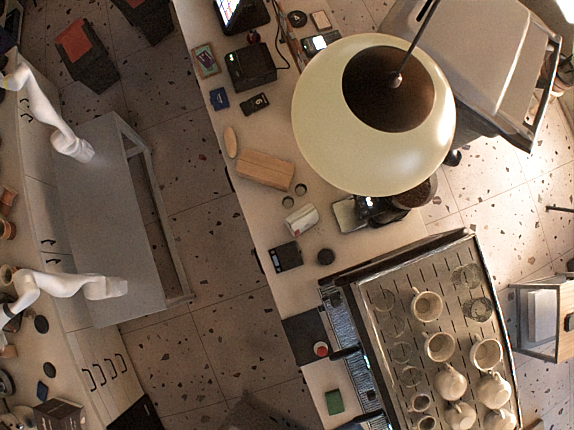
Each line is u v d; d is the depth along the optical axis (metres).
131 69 2.896
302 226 1.677
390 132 0.737
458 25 1.739
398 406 1.312
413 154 0.763
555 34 1.850
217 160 2.823
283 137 1.920
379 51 0.745
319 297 1.842
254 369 2.673
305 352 1.809
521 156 2.852
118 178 2.054
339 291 1.574
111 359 2.297
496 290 2.742
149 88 2.879
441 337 1.327
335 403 1.764
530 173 2.839
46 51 2.923
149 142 2.834
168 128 2.846
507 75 1.758
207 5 1.998
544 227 2.795
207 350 2.684
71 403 1.738
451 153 2.596
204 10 1.994
